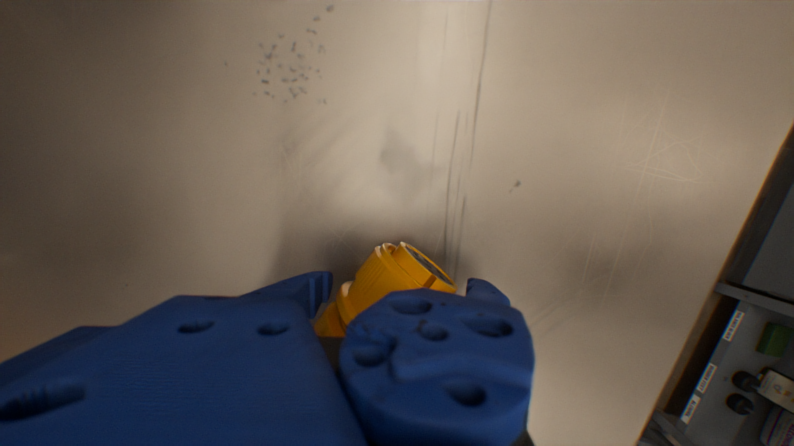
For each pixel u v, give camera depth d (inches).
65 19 4.03
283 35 4.13
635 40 4.26
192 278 4.61
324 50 4.17
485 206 4.56
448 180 4.48
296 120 4.30
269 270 4.62
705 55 4.31
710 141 4.50
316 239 4.56
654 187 4.58
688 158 4.53
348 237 4.57
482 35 4.19
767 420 40.66
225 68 4.17
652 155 4.50
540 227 4.63
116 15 4.04
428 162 4.44
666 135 4.47
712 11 4.22
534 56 4.25
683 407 45.72
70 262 4.52
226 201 4.44
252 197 4.45
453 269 4.69
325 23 4.12
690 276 4.81
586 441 5.22
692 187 4.59
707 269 4.80
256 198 4.45
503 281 4.74
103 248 4.50
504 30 4.19
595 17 4.20
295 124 4.31
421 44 4.19
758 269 38.54
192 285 4.62
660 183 4.57
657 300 4.86
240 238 4.53
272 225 4.52
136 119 4.24
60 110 4.20
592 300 4.83
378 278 3.35
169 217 4.46
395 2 4.10
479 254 4.67
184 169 4.36
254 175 4.40
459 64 4.24
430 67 4.24
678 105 4.40
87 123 4.23
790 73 4.38
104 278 4.57
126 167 4.34
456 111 4.34
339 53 4.18
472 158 4.44
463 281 4.72
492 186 4.51
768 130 4.49
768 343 38.16
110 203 4.41
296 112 4.28
